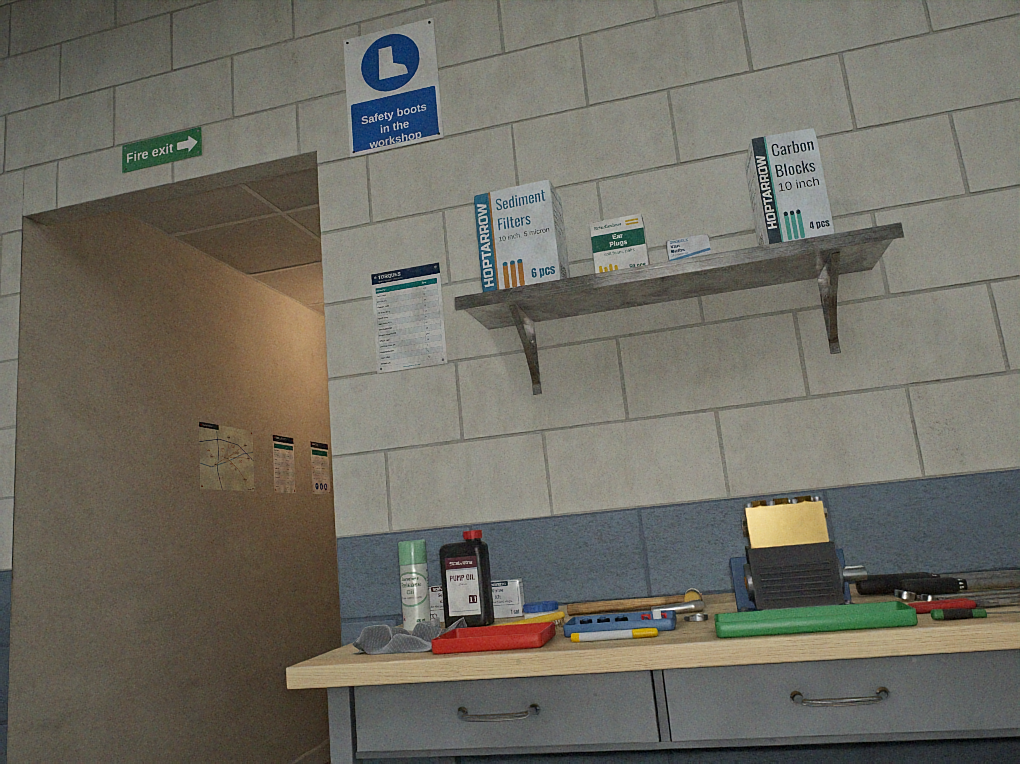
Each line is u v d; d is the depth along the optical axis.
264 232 3.409
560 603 1.951
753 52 2.069
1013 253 1.831
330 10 2.422
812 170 1.717
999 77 1.906
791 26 2.056
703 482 1.913
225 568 3.407
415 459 2.104
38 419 2.534
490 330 2.116
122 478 2.870
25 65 2.698
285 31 2.451
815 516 1.372
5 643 2.321
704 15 2.121
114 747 2.652
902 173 1.923
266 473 3.841
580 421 2.013
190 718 3.049
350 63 2.366
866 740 1.183
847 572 1.373
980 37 1.933
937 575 1.512
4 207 2.609
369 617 2.063
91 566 2.666
